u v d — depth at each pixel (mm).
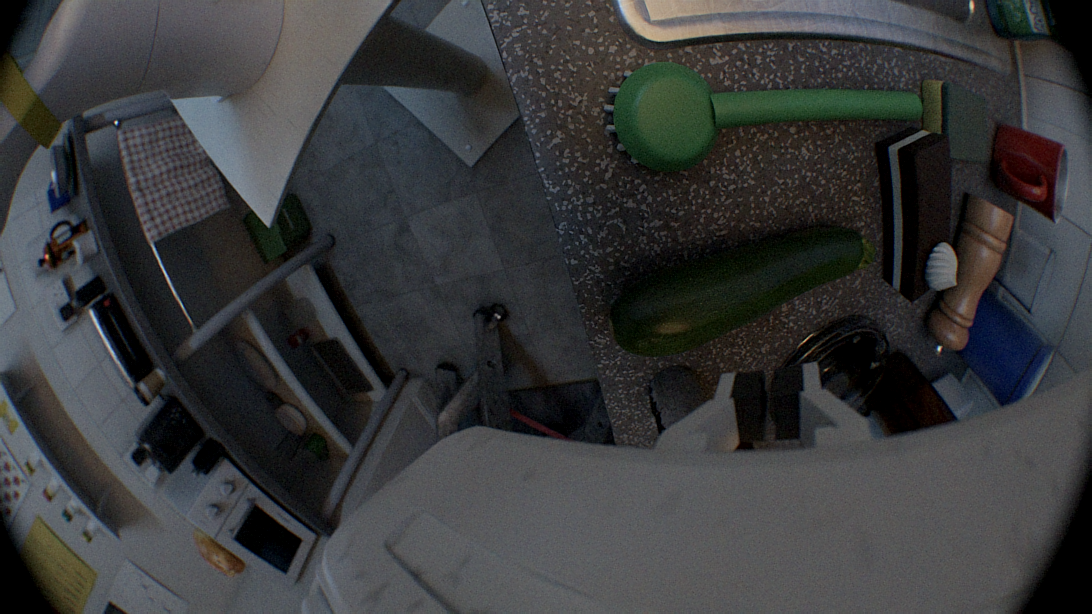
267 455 1019
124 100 449
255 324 880
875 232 169
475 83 868
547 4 142
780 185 171
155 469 482
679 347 174
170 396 545
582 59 156
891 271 168
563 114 173
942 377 209
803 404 68
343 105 1001
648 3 133
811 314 210
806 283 160
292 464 1127
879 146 136
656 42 143
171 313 745
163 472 528
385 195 1163
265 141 262
